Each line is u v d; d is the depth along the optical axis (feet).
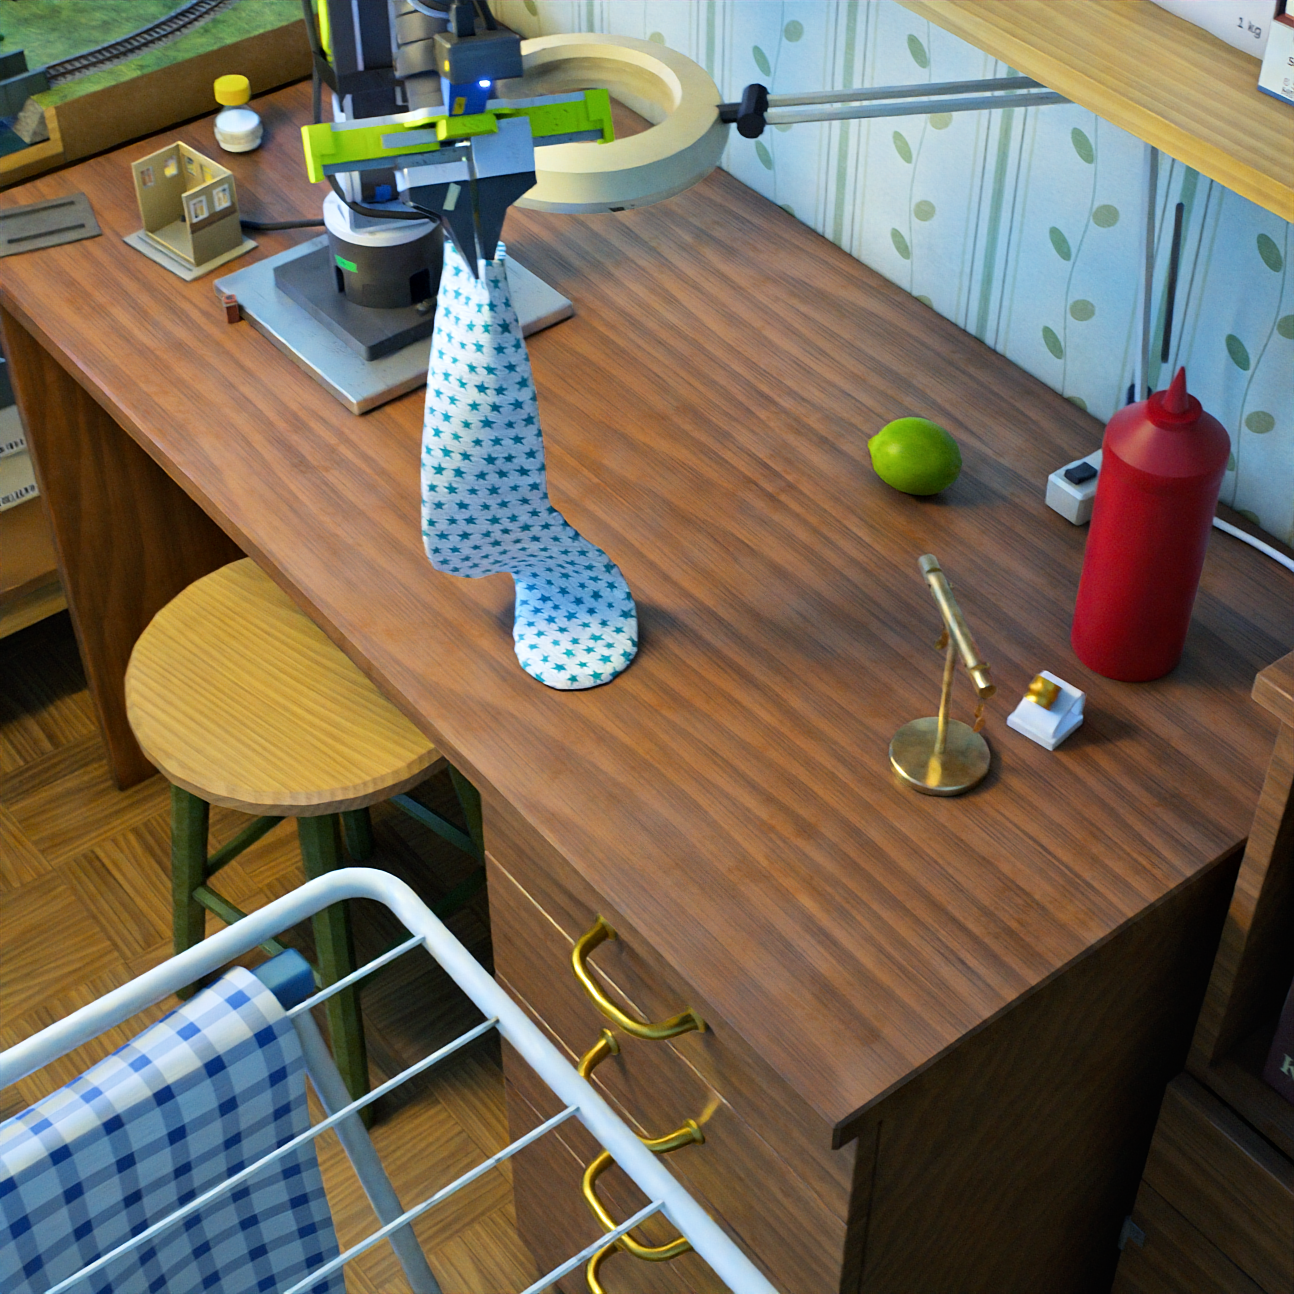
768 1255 4.923
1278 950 4.739
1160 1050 5.103
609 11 6.650
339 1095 4.077
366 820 7.637
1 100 6.443
